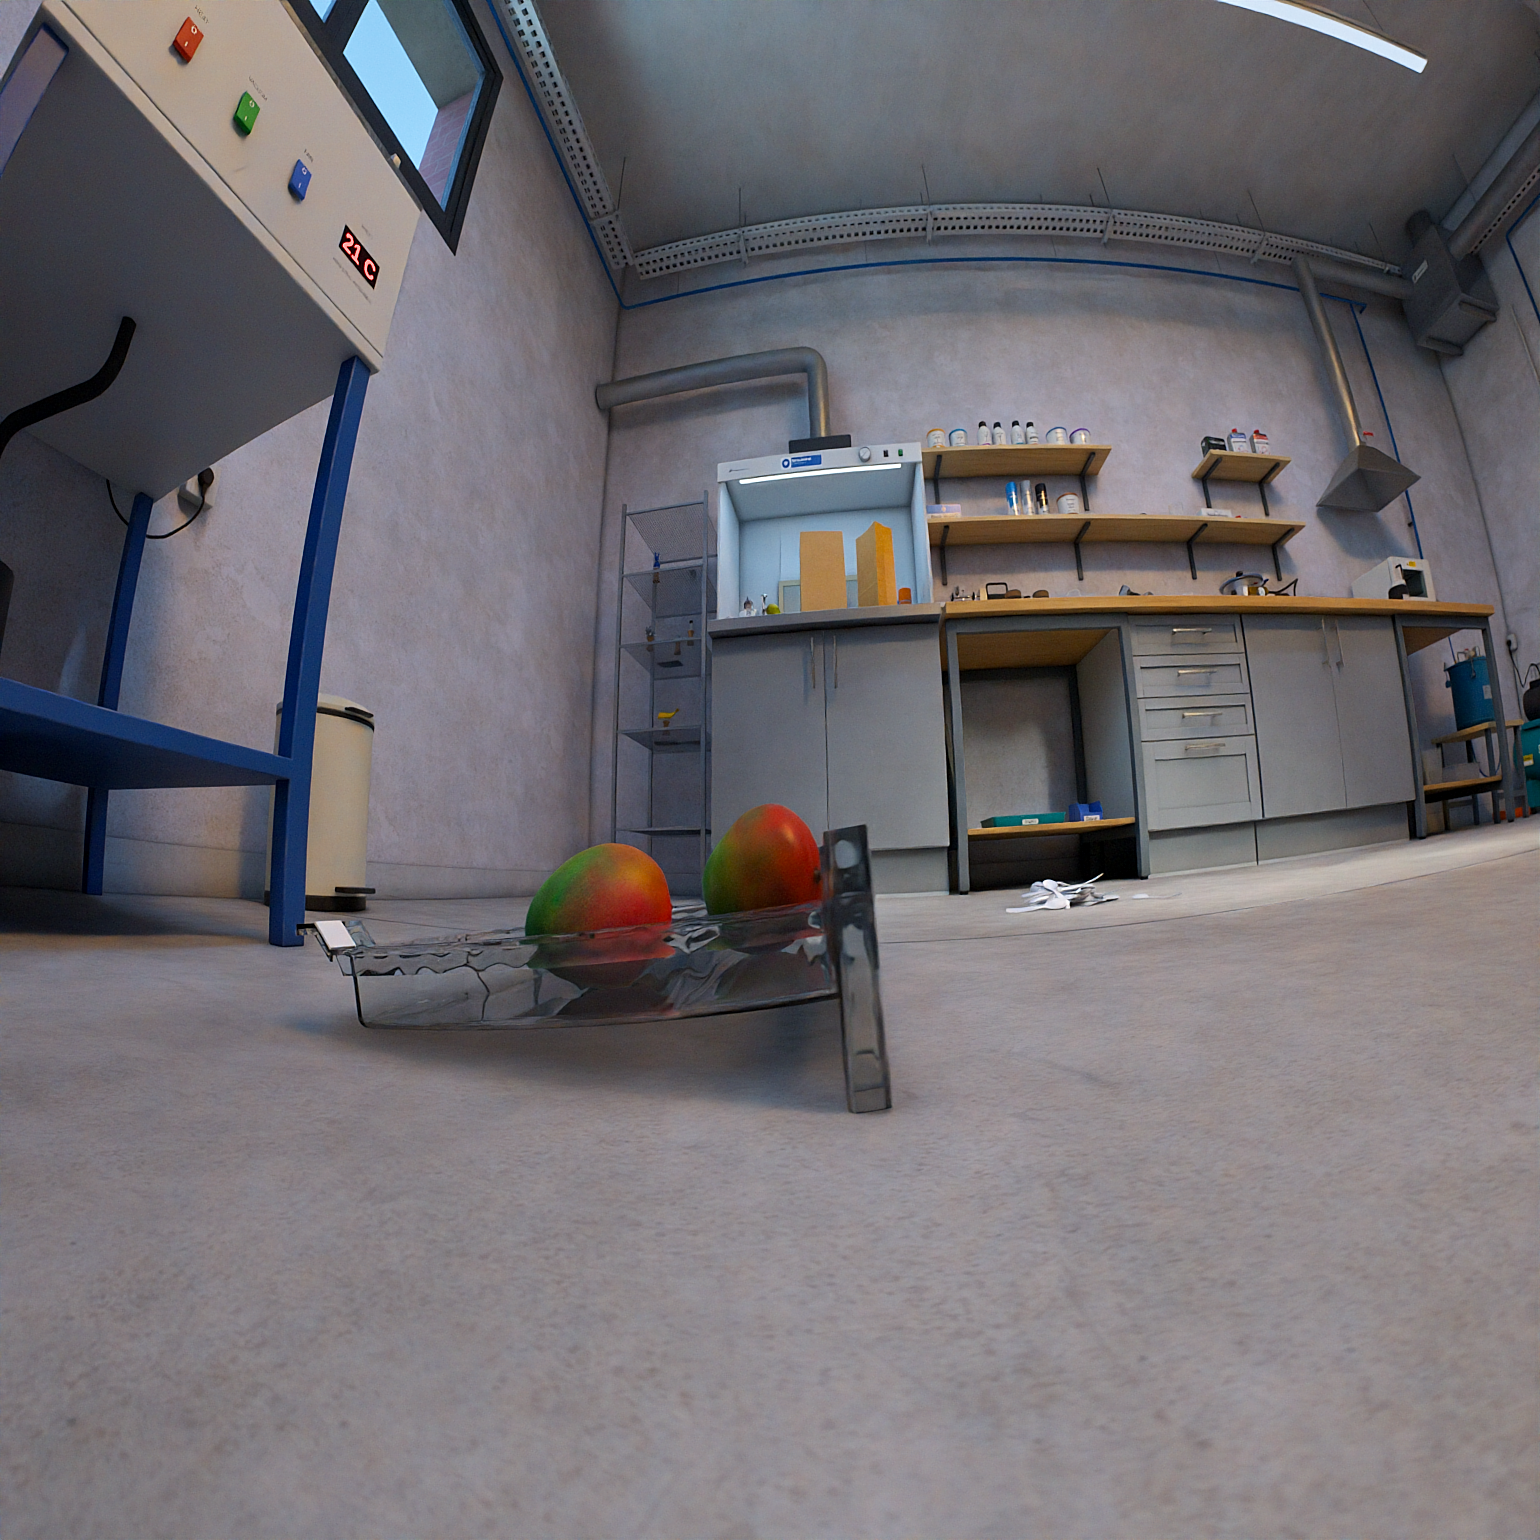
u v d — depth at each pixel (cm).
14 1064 12.8
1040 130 278.0
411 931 86.6
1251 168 257.2
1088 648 255.5
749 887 46.9
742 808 233.9
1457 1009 17.9
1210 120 240.9
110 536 77.3
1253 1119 16.3
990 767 285.4
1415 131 183.9
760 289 348.3
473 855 212.3
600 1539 6.2
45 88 19.9
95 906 57.5
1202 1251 10.9
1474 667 196.0
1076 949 62.0
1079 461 285.0
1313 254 283.9
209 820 103.4
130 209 36.6
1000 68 249.4
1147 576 282.2
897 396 321.2
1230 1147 15.1
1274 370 280.9
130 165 32.8
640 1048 33.9
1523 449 193.8
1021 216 300.7
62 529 66.5
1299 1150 13.4
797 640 239.2
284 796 58.2
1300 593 262.8
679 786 312.3
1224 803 199.6
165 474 76.8
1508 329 187.5
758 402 336.0
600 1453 7.8
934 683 227.1
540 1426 8.2
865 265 329.1
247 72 40.2
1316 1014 24.4
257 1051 23.8
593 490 330.6
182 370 58.9
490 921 116.0
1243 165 257.7
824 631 237.7
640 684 324.1
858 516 301.0
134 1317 6.7
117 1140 12.1
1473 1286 5.7
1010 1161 18.0
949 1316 11.2
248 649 115.6
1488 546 233.3
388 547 167.7
